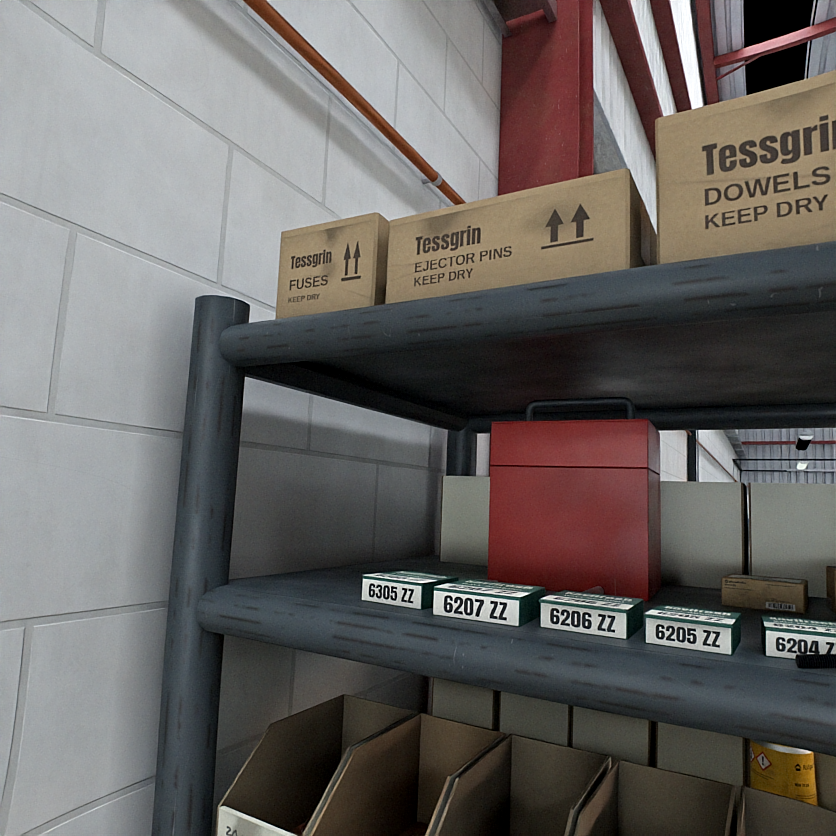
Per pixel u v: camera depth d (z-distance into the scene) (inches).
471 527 42.15
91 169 26.02
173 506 29.34
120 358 27.11
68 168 25.13
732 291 17.74
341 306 27.42
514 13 66.38
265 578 30.48
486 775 25.80
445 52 55.86
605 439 30.34
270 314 35.36
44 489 24.07
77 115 25.48
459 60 58.43
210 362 27.95
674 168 20.50
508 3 65.04
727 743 33.00
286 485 36.19
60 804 24.22
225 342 27.78
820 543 32.23
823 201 18.04
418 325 22.86
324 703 31.63
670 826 24.52
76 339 25.36
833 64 315.03
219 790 31.24
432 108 53.39
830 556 31.94
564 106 63.34
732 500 34.63
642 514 29.14
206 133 31.56
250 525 33.63
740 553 34.10
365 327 24.02
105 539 26.28
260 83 35.05
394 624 22.07
